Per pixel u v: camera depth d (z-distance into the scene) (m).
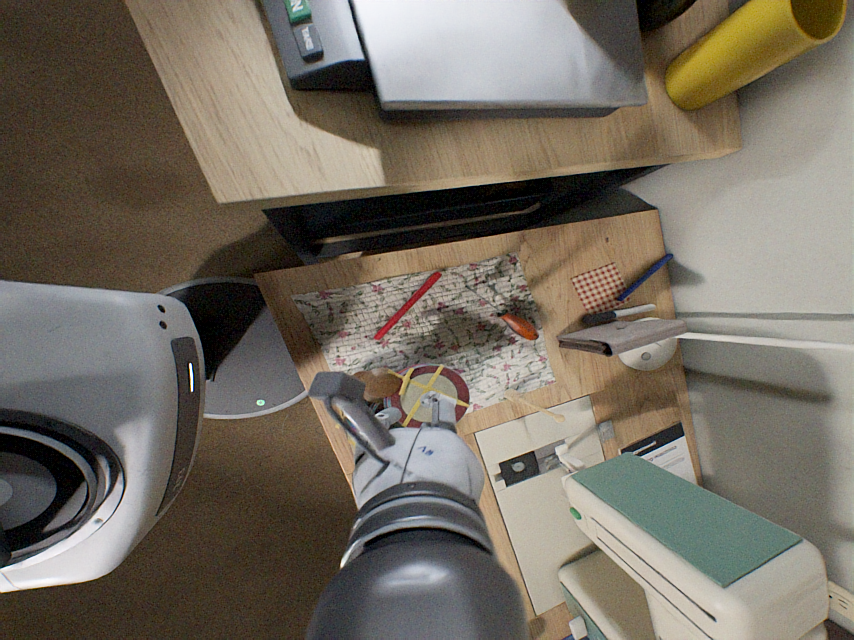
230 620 1.111
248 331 0.798
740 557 0.237
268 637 1.158
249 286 0.786
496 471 0.458
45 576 0.199
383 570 0.089
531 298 0.438
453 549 0.096
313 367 0.368
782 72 0.324
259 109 0.229
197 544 1.049
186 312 0.258
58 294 0.185
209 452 1.025
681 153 0.345
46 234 0.846
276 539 1.122
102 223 0.877
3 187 0.811
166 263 0.930
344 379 0.148
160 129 0.887
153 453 0.210
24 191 0.824
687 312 0.505
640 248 0.483
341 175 0.250
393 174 0.261
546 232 0.433
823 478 0.421
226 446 1.037
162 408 0.211
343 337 0.373
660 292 0.505
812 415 0.407
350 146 0.250
